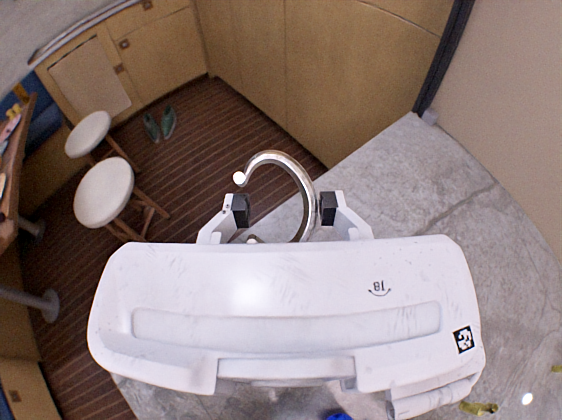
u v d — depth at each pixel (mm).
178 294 100
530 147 285
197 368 73
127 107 1465
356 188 388
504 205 366
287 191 1274
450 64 345
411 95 584
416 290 96
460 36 280
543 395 168
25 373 573
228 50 1281
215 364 79
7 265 900
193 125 1531
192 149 1430
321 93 912
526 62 205
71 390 732
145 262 112
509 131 314
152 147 1460
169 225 1199
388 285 99
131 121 1611
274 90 1183
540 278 287
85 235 1175
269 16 812
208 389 72
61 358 815
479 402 208
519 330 251
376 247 114
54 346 841
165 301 98
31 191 1152
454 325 81
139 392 243
